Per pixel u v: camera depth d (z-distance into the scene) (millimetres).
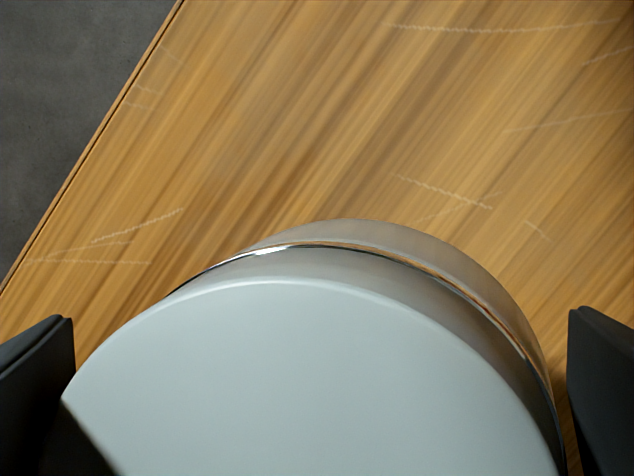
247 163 197
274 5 187
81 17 927
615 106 187
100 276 207
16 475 103
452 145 192
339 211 198
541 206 194
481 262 199
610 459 110
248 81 192
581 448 121
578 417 122
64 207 203
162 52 192
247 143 196
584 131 189
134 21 924
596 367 114
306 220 199
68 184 202
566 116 189
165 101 194
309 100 192
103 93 947
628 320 200
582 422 120
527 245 197
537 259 198
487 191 194
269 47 190
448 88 189
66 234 205
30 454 107
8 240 1001
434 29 186
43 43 937
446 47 187
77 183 201
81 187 201
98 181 201
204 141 196
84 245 205
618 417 107
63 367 120
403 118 191
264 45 189
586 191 193
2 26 936
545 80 187
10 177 981
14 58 944
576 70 186
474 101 189
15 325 212
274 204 199
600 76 186
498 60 187
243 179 198
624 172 191
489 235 197
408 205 197
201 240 202
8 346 109
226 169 198
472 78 188
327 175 196
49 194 983
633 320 200
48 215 204
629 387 104
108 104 950
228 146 196
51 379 115
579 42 184
